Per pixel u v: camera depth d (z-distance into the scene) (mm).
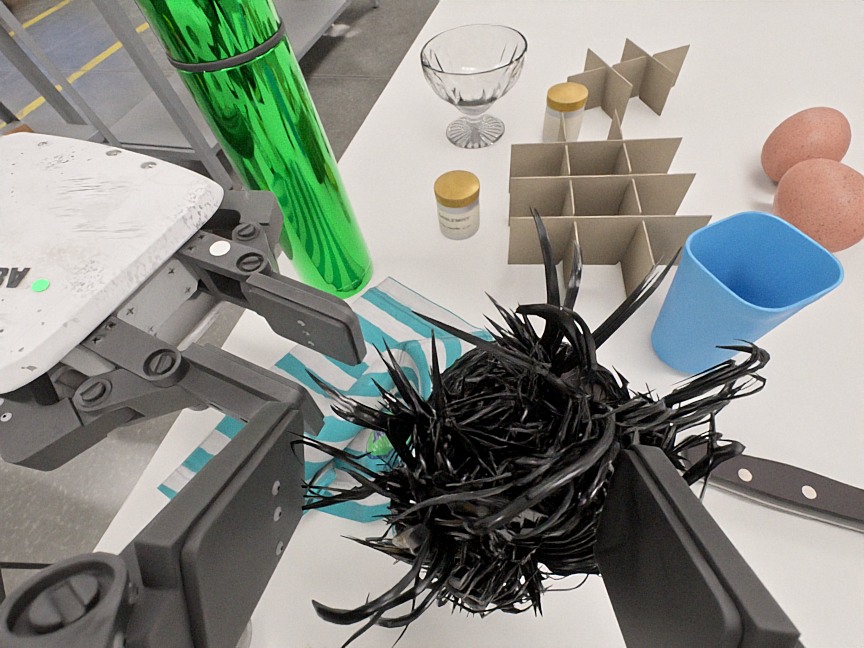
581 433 92
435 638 222
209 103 215
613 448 77
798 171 313
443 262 372
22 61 1596
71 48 3208
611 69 438
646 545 71
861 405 263
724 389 106
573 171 384
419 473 85
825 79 458
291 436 83
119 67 2889
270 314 142
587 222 311
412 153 470
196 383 122
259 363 334
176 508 57
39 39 3412
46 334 116
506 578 82
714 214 366
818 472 245
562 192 347
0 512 1181
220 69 200
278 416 81
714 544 59
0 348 113
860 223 289
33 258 126
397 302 347
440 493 76
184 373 122
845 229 292
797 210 307
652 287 88
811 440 255
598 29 584
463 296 348
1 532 1149
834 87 448
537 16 630
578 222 312
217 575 59
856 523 215
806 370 279
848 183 289
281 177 252
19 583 1069
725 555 57
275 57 210
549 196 352
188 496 59
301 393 114
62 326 118
